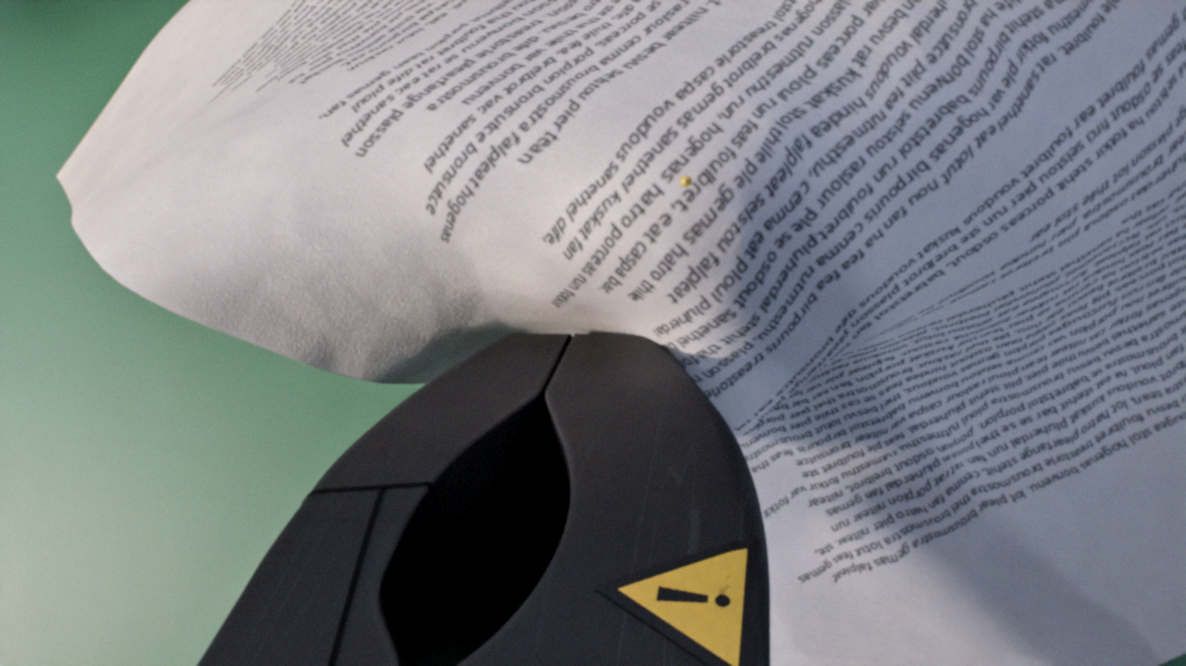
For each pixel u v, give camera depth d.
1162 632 0.198
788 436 0.204
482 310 0.154
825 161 0.129
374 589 0.096
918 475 0.211
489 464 0.123
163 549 0.273
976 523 0.210
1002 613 0.207
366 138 0.142
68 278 0.309
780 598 0.215
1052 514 0.208
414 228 0.141
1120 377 0.203
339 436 0.266
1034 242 0.155
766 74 0.132
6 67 0.344
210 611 0.263
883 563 0.213
